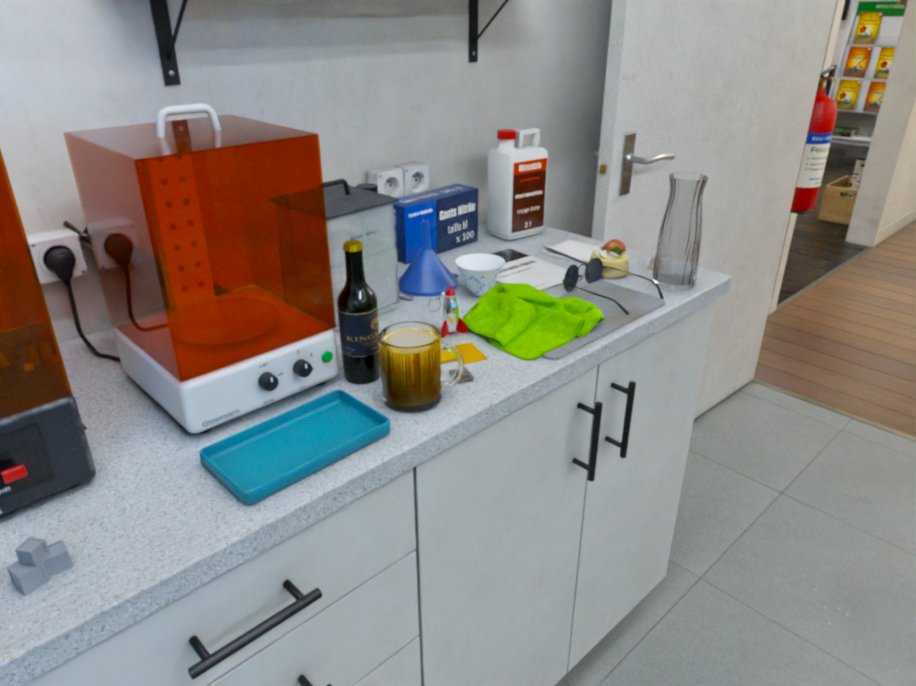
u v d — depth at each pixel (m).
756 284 2.426
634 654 1.575
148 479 0.760
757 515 2.003
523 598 1.188
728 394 2.592
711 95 1.814
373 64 1.316
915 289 3.583
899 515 2.001
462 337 1.082
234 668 0.759
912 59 3.772
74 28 0.959
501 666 1.212
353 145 1.343
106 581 0.625
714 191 1.998
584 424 1.139
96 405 0.901
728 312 2.345
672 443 1.435
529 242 1.514
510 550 1.102
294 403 0.904
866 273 3.798
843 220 4.637
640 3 1.497
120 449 0.811
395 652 0.966
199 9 1.065
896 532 1.937
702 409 2.472
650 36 1.558
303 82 1.227
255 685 0.789
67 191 1.018
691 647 1.592
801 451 2.288
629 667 1.545
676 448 1.459
